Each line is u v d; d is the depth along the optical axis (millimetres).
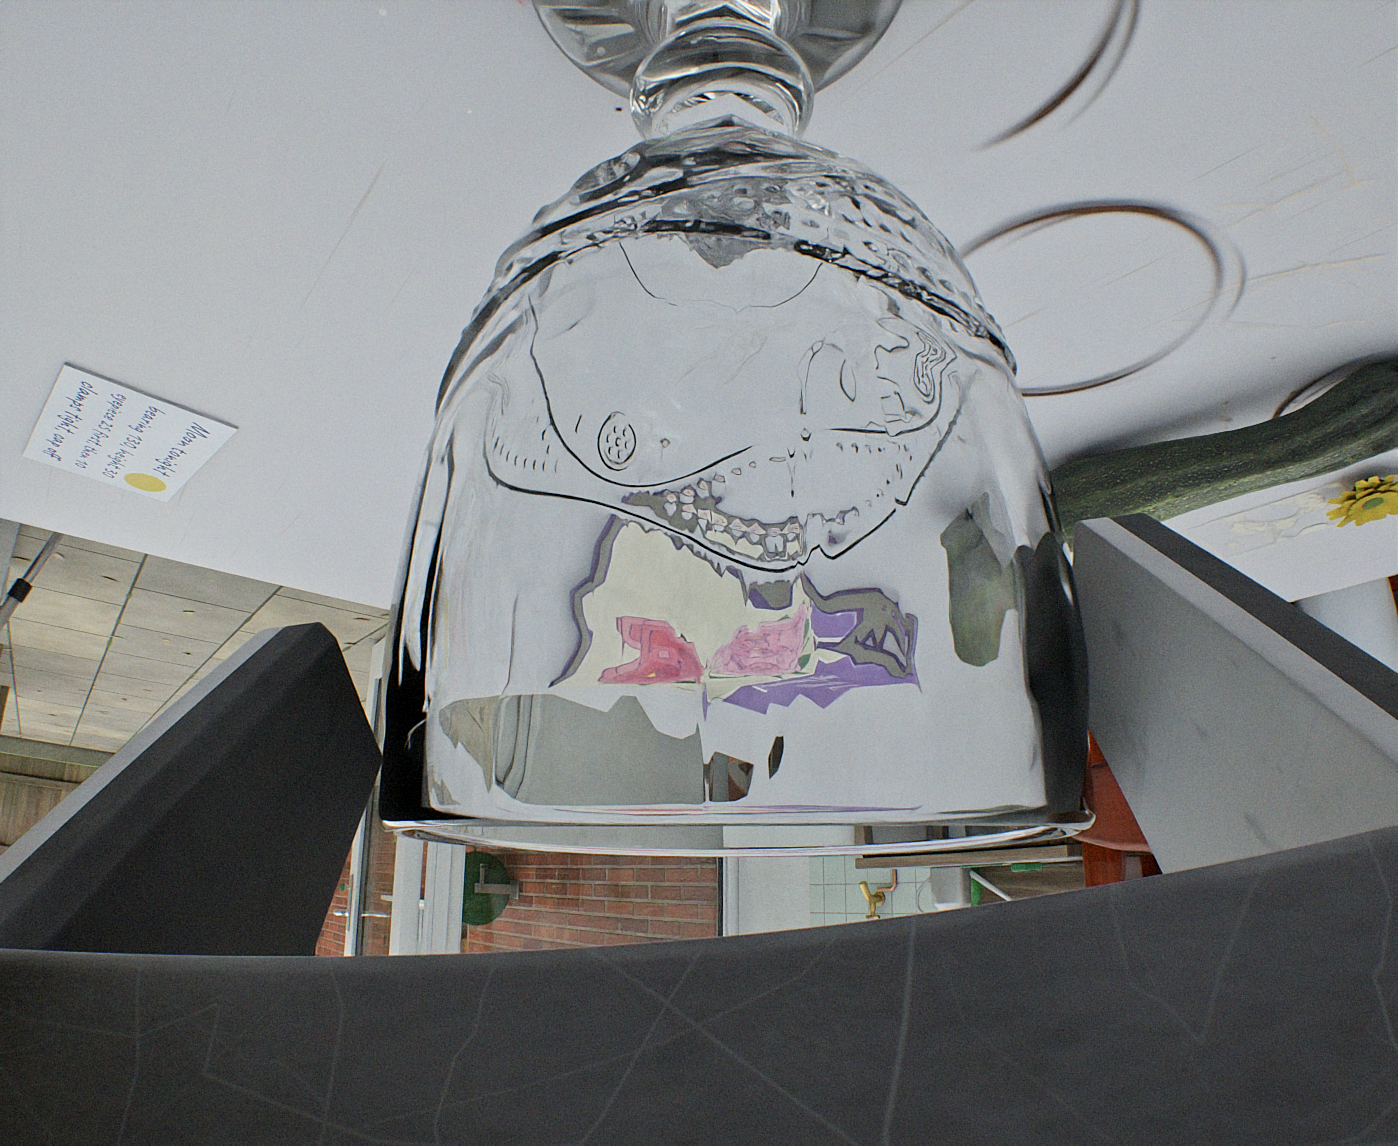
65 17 158
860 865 2225
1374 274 231
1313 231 217
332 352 291
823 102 192
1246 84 174
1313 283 239
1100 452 352
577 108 195
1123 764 77
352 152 206
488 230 236
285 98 188
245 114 191
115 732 6126
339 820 84
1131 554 71
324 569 501
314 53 176
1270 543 443
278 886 71
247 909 66
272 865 71
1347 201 204
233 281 252
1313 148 189
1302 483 371
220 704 72
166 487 390
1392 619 2198
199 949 59
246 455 363
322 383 310
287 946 71
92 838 52
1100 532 78
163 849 57
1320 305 248
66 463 363
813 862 3023
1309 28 157
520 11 169
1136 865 1882
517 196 223
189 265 244
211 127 194
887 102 191
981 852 1956
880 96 190
